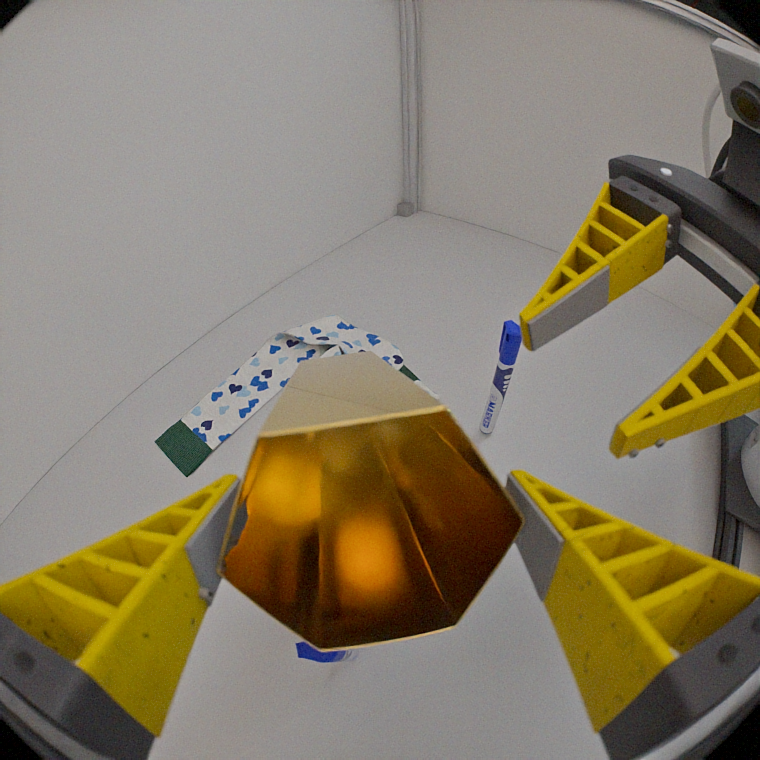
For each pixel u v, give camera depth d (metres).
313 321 0.493
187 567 0.064
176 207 0.382
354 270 0.615
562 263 0.110
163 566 0.055
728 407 0.067
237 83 0.346
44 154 0.202
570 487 0.323
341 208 0.636
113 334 0.381
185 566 0.063
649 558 0.050
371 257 0.645
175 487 0.339
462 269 0.608
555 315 0.108
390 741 0.172
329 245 0.657
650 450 0.339
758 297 0.067
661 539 0.054
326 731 0.179
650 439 0.078
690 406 0.068
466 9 0.409
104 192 0.291
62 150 0.219
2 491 0.271
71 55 0.152
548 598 0.067
